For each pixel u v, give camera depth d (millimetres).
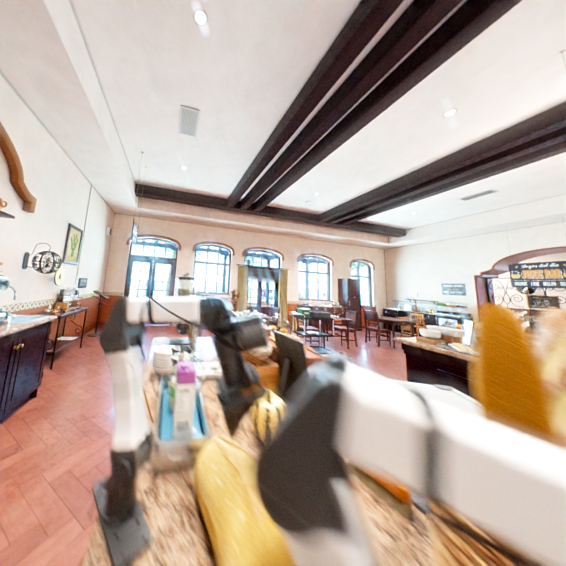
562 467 116
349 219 6860
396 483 502
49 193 3336
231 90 2791
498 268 6347
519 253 5851
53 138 3302
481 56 2224
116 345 465
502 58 2230
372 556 164
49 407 2248
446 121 3062
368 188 5132
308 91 2545
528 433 233
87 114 2780
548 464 117
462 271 6986
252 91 2786
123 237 6832
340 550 148
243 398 412
